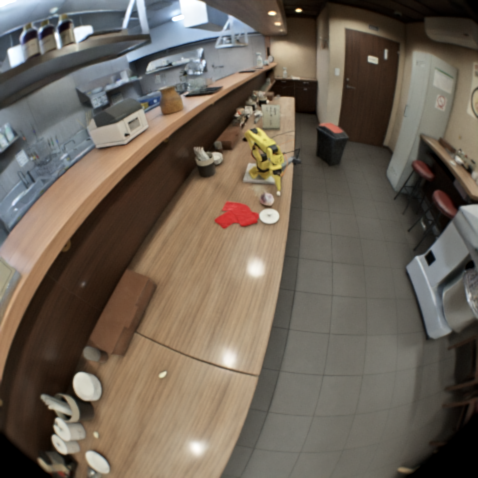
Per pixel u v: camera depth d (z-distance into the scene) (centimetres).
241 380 35.4
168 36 314.3
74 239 41.2
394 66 165.8
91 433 18.4
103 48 48.7
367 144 281.9
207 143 115.5
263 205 77.5
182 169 92.6
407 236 143.5
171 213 80.6
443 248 76.9
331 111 267.8
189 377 36.6
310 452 43.7
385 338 89.0
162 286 56.7
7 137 118.3
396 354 76.9
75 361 35.4
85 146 209.9
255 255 61.5
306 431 57.6
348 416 57.3
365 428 44.6
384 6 85.9
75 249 41.6
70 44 32.8
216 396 32.7
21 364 16.9
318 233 166.1
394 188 191.3
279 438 57.5
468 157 74.2
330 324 108.8
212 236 69.3
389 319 97.8
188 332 45.8
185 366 38.9
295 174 233.4
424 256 97.4
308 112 410.1
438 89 85.2
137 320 47.1
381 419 44.6
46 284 31.8
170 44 329.9
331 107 263.0
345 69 208.6
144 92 519.7
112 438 19.4
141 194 67.0
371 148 271.0
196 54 403.1
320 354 95.5
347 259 142.3
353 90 227.4
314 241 160.7
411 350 73.4
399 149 172.8
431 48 78.0
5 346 11.0
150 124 61.6
